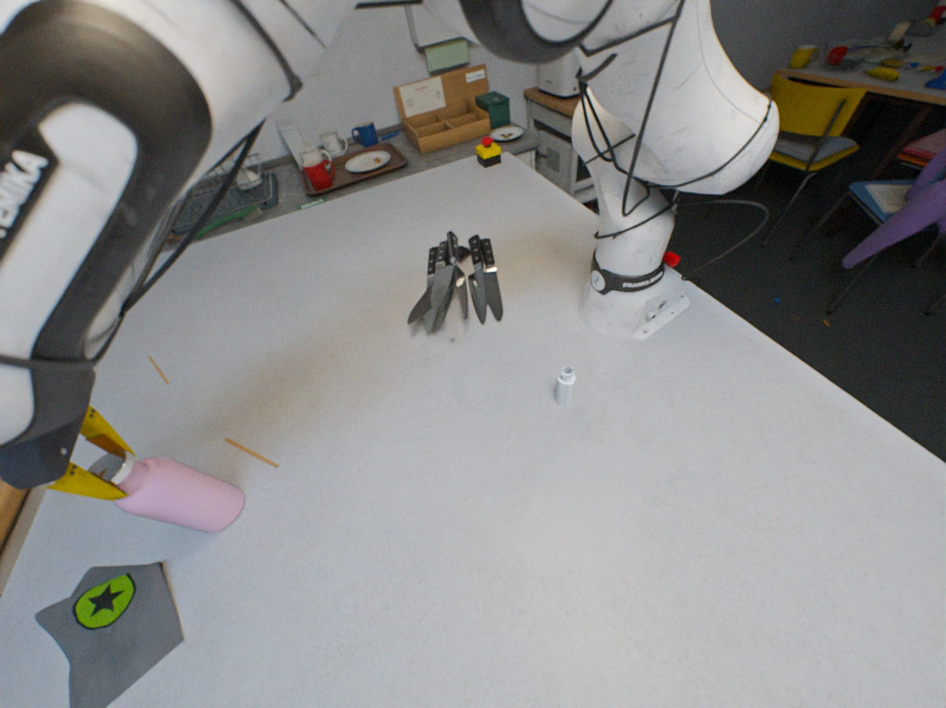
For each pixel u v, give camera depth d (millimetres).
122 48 132
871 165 2494
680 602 396
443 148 1481
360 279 873
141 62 136
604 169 470
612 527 453
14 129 128
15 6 123
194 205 1406
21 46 121
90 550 517
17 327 161
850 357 1539
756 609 384
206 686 400
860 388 1442
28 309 159
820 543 415
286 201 1331
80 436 659
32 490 652
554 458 520
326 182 1328
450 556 454
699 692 349
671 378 583
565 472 505
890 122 2867
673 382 578
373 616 423
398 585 440
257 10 159
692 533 437
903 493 437
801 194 2372
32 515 637
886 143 2662
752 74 2367
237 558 485
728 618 382
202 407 668
